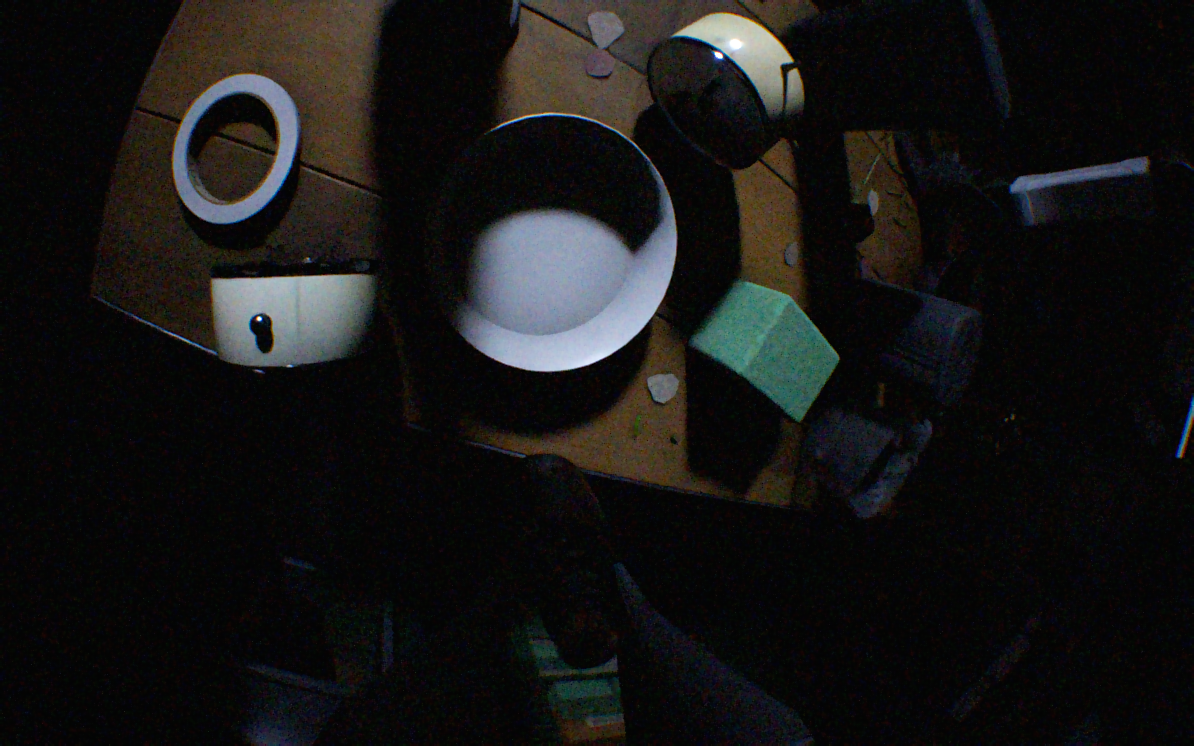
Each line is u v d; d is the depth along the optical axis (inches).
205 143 7.59
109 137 23.54
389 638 40.08
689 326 14.32
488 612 3.46
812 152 13.77
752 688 2.23
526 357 11.28
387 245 10.45
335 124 8.90
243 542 45.14
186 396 37.31
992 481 39.25
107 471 33.77
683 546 72.63
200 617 45.31
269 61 7.54
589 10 9.86
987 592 157.90
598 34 10.17
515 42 9.65
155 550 39.55
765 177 13.45
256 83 7.31
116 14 16.81
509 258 11.52
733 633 67.29
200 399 38.18
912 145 14.96
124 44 19.69
